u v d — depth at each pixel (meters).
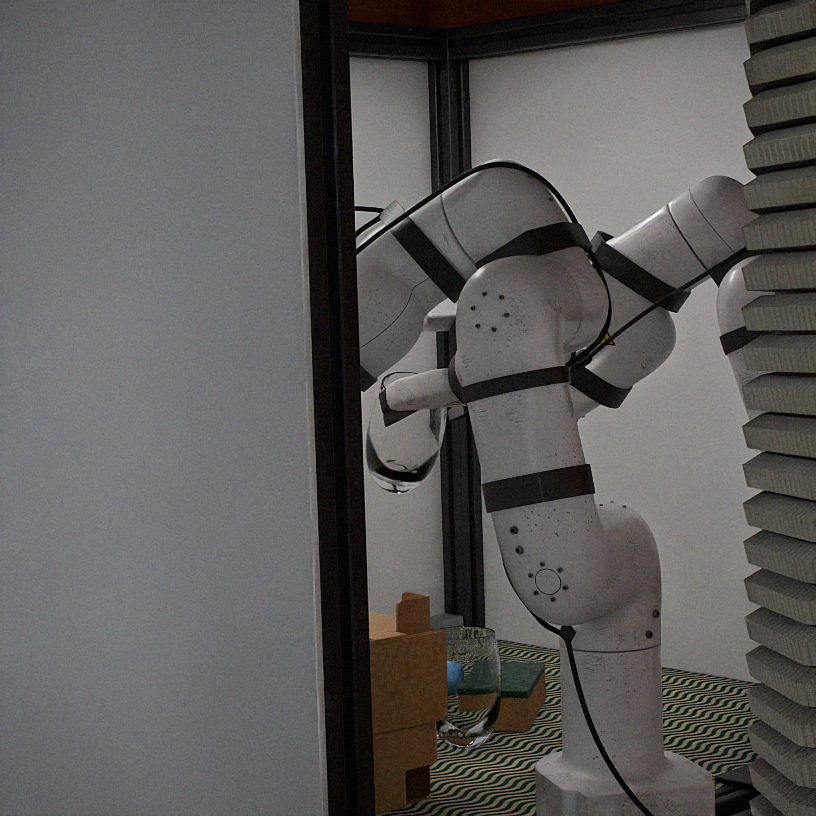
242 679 1.244
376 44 2.440
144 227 1.286
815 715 0.402
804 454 0.398
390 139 2.516
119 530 1.334
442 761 1.975
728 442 2.289
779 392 0.406
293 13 1.160
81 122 1.331
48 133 1.361
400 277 1.521
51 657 1.410
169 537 1.292
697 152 2.291
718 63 2.259
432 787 1.879
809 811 0.402
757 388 0.416
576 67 2.420
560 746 2.020
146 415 1.300
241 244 1.212
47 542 1.402
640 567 1.455
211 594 1.262
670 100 2.315
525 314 1.384
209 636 1.267
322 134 1.190
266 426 1.207
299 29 1.163
